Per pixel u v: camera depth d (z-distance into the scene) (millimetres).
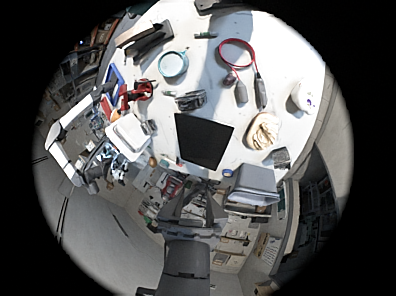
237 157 327
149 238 1971
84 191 1196
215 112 232
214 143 315
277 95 107
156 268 575
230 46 70
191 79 177
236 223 1939
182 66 131
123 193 3345
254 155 280
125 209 3132
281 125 152
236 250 1244
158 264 753
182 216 2594
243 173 292
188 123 293
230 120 230
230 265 795
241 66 98
